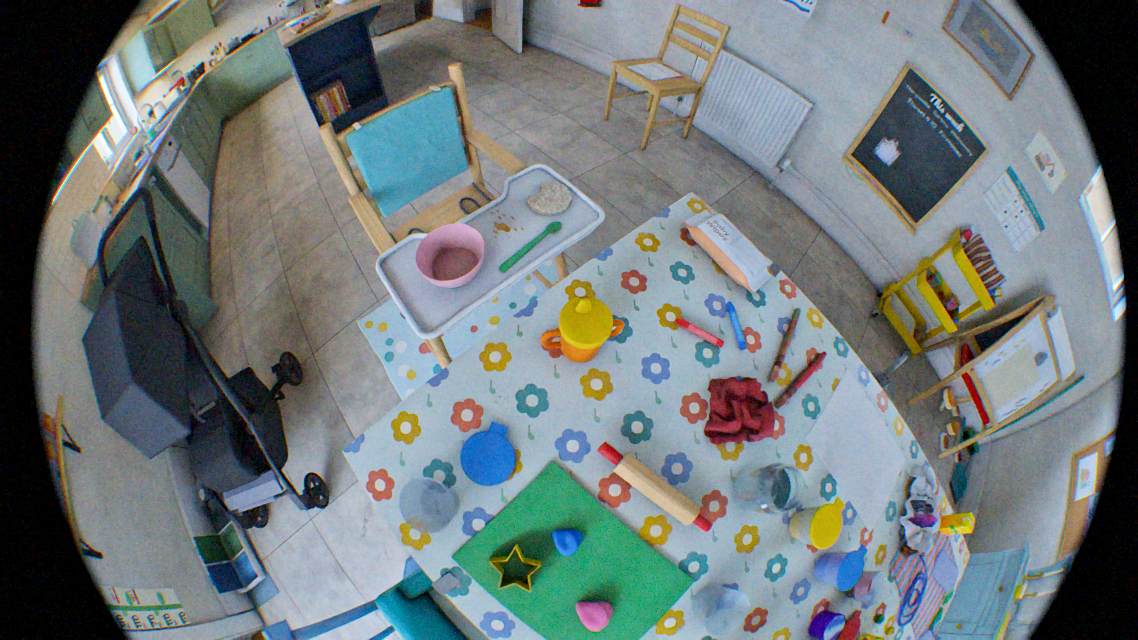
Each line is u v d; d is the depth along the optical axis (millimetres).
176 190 912
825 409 527
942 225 1087
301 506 781
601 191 1712
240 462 626
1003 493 700
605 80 2317
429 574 370
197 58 1110
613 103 2144
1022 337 605
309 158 1729
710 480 465
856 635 314
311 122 1939
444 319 539
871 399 545
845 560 342
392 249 578
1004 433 958
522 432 474
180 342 482
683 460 476
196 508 702
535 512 424
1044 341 456
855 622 330
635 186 1757
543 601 369
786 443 497
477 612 354
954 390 1377
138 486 374
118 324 230
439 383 490
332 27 1250
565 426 483
